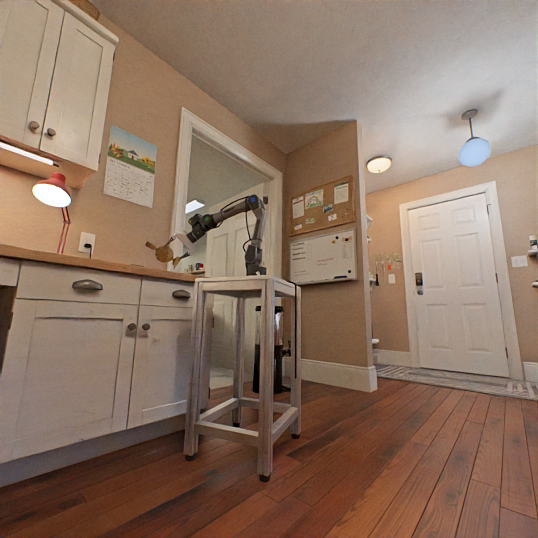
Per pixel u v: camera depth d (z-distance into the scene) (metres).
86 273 1.027
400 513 0.779
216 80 2.181
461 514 0.780
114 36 1.431
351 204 2.461
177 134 2.050
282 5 1.652
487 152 2.305
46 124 1.193
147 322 1.180
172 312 1.273
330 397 1.953
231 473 0.964
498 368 2.803
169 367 1.242
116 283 1.103
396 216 3.722
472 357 2.956
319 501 0.824
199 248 6.886
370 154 3.098
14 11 1.157
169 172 1.965
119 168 1.697
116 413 1.053
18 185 1.330
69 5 1.285
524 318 2.728
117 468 0.980
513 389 2.270
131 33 1.835
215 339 3.162
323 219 2.639
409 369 3.144
